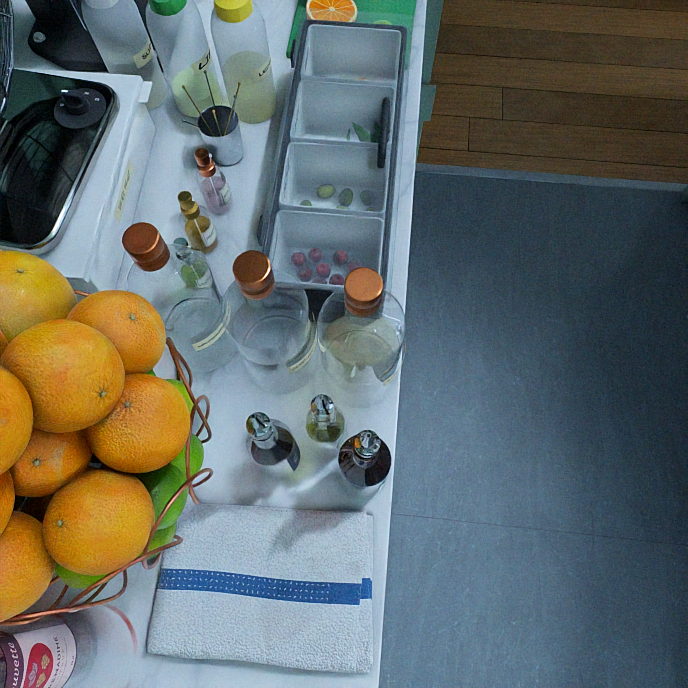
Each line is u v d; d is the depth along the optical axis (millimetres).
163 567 588
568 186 1913
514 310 1749
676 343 1705
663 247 1824
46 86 700
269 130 814
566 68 2102
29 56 870
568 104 2041
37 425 365
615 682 1387
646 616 1439
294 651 554
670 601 1451
